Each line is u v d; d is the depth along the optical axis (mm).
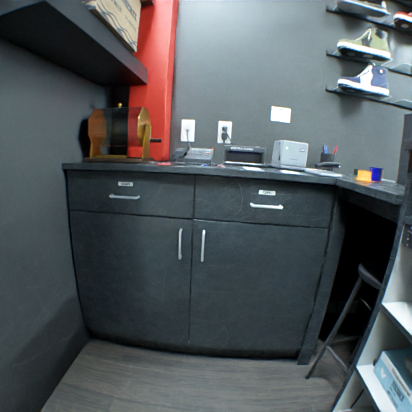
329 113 1221
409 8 1001
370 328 568
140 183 914
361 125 1218
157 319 1050
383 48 981
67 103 877
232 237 937
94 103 1093
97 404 792
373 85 1042
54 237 882
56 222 892
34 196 752
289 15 1109
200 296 1005
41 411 694
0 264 599
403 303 531
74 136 966
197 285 994
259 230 923
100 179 921
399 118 1184
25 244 715
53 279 875
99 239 979
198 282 991
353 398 632
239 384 964
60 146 876
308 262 940
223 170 860
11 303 636
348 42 1013
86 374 932
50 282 855
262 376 1008
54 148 839
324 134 1250
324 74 1173
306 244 923
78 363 984
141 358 1082
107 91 1207
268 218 911
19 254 685
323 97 1204
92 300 1055
